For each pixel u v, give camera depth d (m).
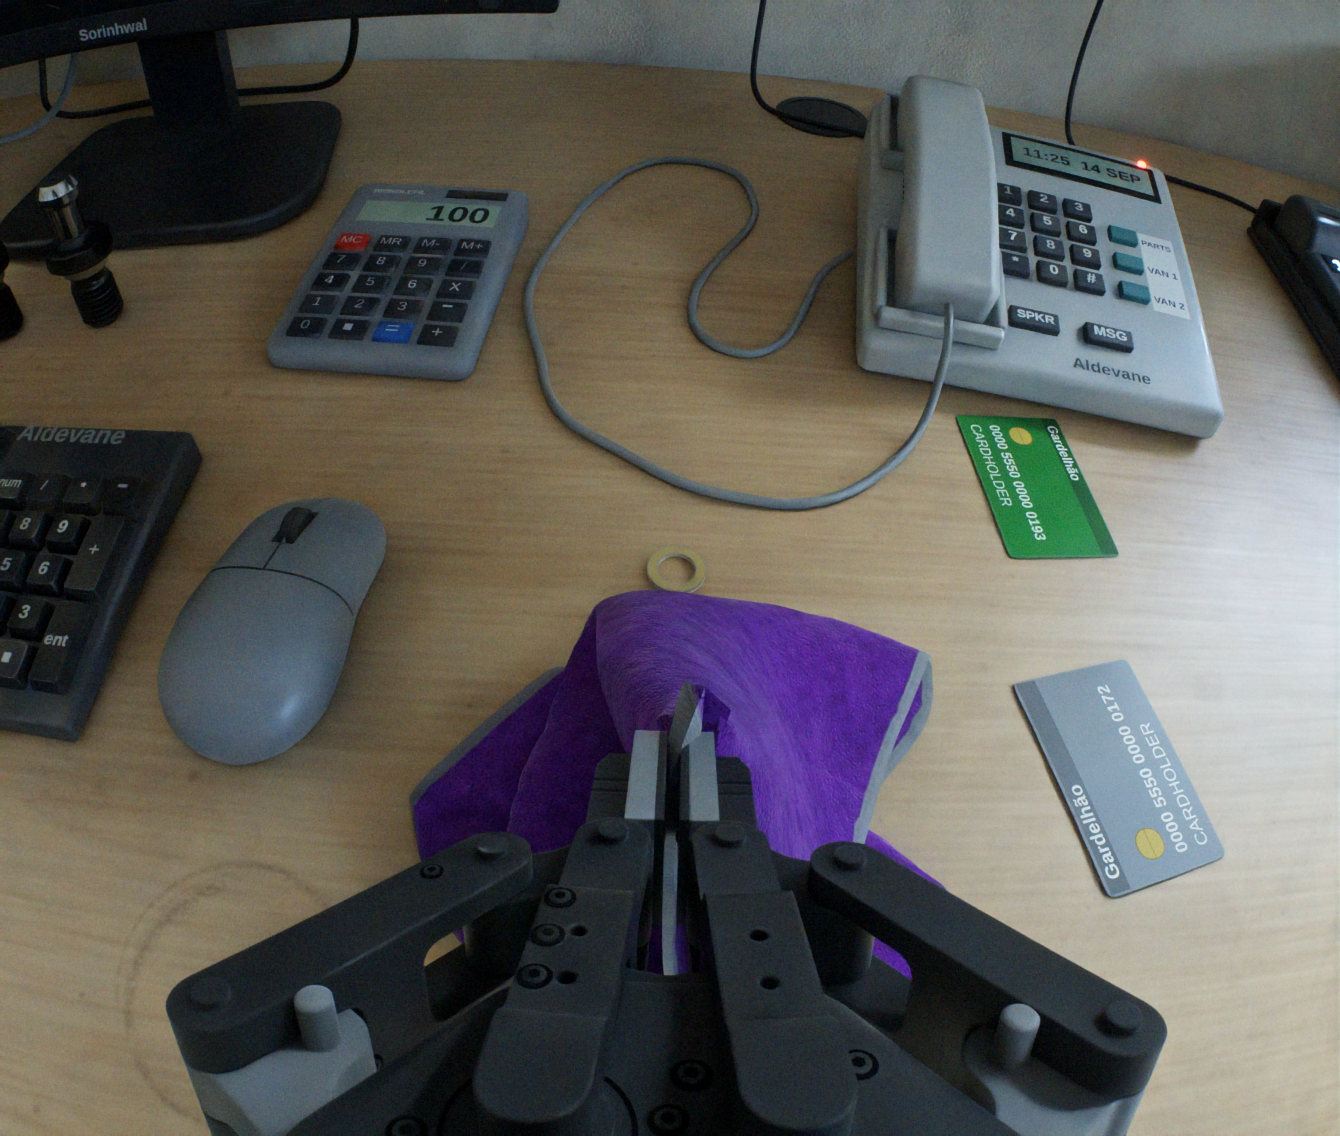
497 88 0.591
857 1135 0.083
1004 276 0.427
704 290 0.450
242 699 0.253
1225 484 0.400
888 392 0.413
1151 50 0.616
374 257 0.417
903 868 0.131
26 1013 0.213
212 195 0.457
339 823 0.265
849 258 0.465
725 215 0.499
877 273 0.409
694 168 0.532
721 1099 0.089
